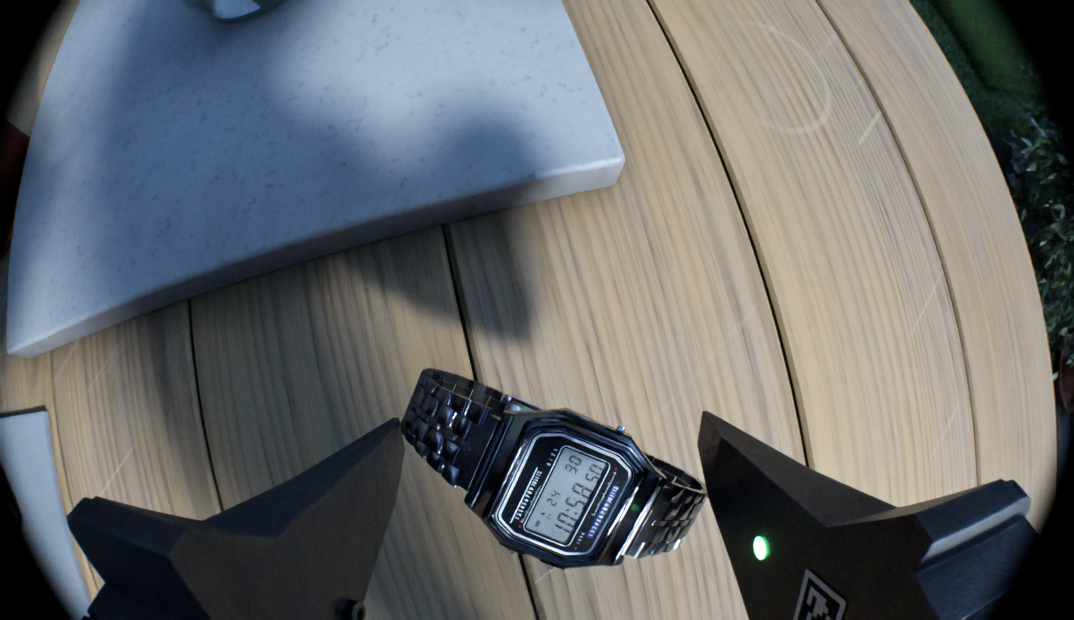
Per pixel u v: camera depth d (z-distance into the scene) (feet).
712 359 0.660
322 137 0.624
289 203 0.604
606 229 0.693
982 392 0.655
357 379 0.645
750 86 0.753
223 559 0.177
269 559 0.212
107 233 0.592
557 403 0.645
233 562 0.184
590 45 0.757
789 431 0.641
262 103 0.636
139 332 0.646
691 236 0.694
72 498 0.575
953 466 0.627
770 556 0.264
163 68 0.656
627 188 0.706
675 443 0.637
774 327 0.672
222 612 0.165
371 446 0.345
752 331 0.669
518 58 0.653
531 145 0.625
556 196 0.688
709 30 0.776
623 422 0.642
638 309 0.672
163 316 0.653
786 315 0.675
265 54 0.656
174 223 0.597
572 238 0.689
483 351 0.656
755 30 0.783
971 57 3.921
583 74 0.650
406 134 0.626
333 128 0.627
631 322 0.668
